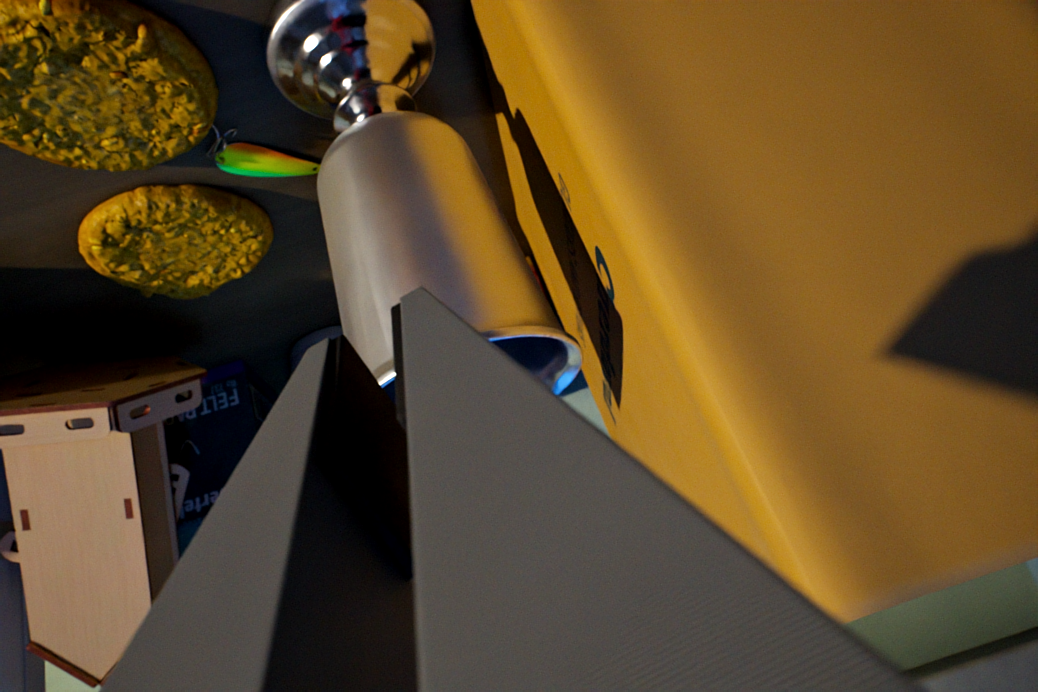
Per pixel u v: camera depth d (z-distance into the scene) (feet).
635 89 0.678
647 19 0.711
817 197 0.612
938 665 1.540
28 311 1.355
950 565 0.494
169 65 0.982
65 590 1.334
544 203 1.093
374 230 0.817
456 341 0.277
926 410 0.534
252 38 1.025
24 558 1.315
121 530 1.330
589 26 0.713
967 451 0.520
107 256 1.236
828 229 0.600
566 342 0.795
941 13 0.670
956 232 0.585
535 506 0.174
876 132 0.630
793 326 0.571
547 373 0.909
